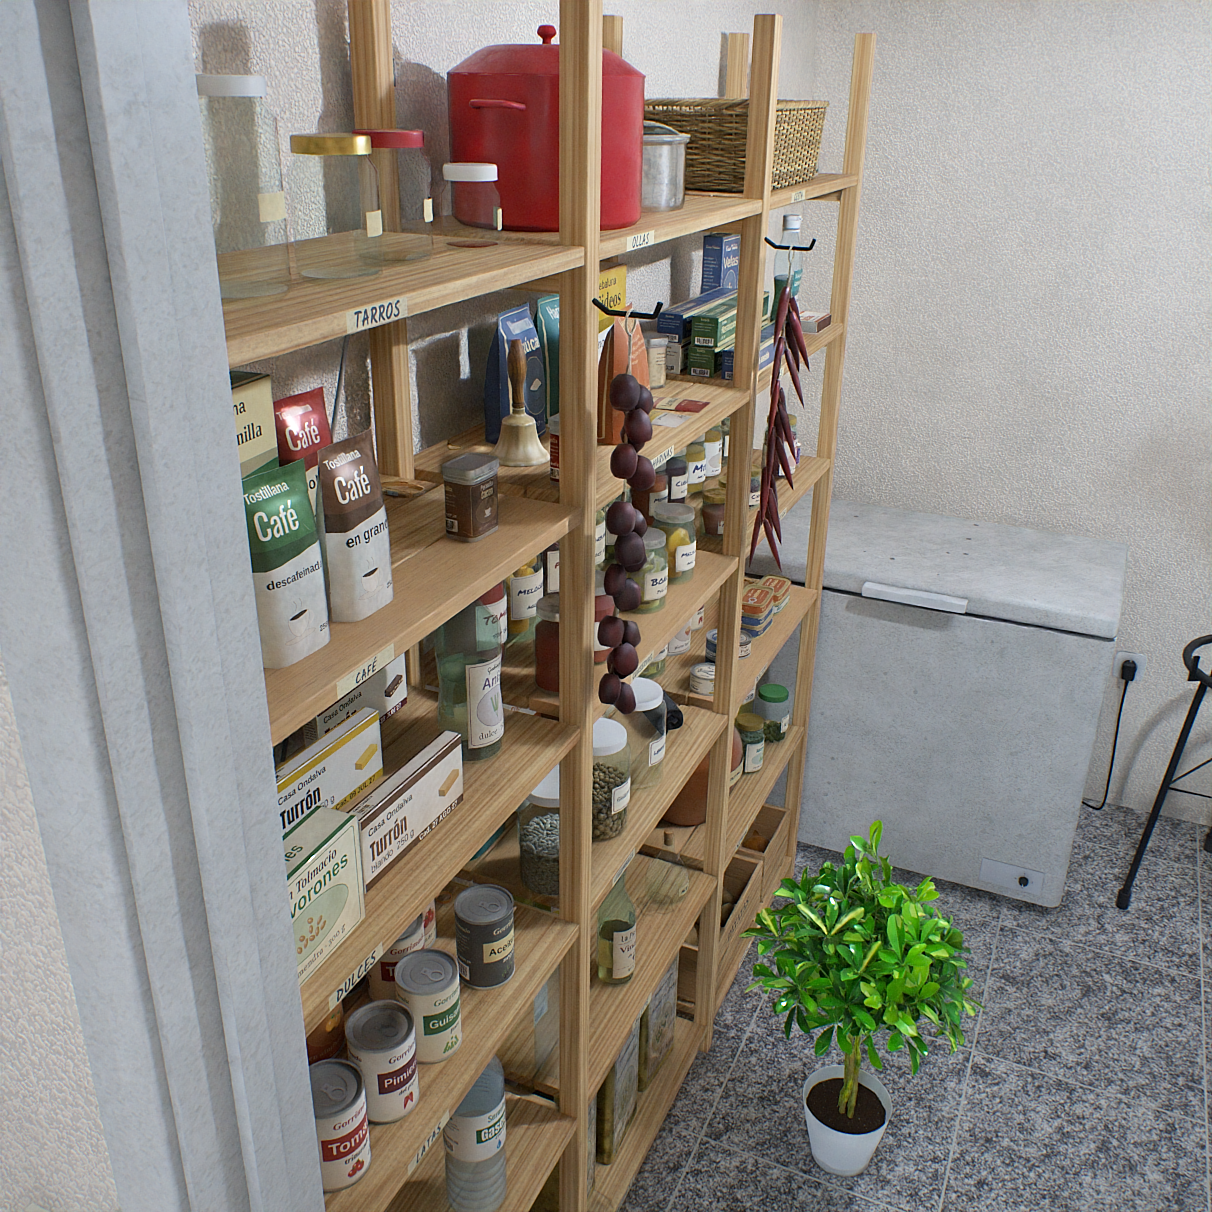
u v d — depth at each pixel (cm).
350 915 113.0
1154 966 279.6
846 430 335.2
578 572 142.5
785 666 298.5
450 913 165.2
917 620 279.3
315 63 128.2
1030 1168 226.7
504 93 131.8
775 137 187.3
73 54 52.6
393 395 144.3
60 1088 78.3
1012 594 270.2
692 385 195.4
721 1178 223.5
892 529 308.3
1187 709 324.2
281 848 78.1
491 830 131.4
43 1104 80.1
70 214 53.9
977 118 292.5
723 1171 224.9
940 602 271.3
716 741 221.7
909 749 292.5
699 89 233.3
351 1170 123.7
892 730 292.6
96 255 55.7
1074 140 285.6
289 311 89.1
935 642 279.4
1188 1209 219.0
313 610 101.6
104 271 56.3
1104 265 292.8
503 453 153.3
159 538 61.7
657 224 147.6
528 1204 165.0
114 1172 76.5
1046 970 277.7
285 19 122.7
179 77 58.4
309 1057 137.8
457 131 138.2
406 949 145.1
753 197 182.1
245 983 75.0
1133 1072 249.4
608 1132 213.2
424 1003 136.2
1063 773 278.1
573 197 125.4
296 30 124.6
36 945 73.0
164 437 60.2
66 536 57.8
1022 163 292.0
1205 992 271.9
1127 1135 234.3
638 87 137.7
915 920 202.5
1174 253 285.5
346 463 105.2
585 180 124.2
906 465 331.8
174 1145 74.2
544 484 146.2
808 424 339.2
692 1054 241.4
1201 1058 253.3
